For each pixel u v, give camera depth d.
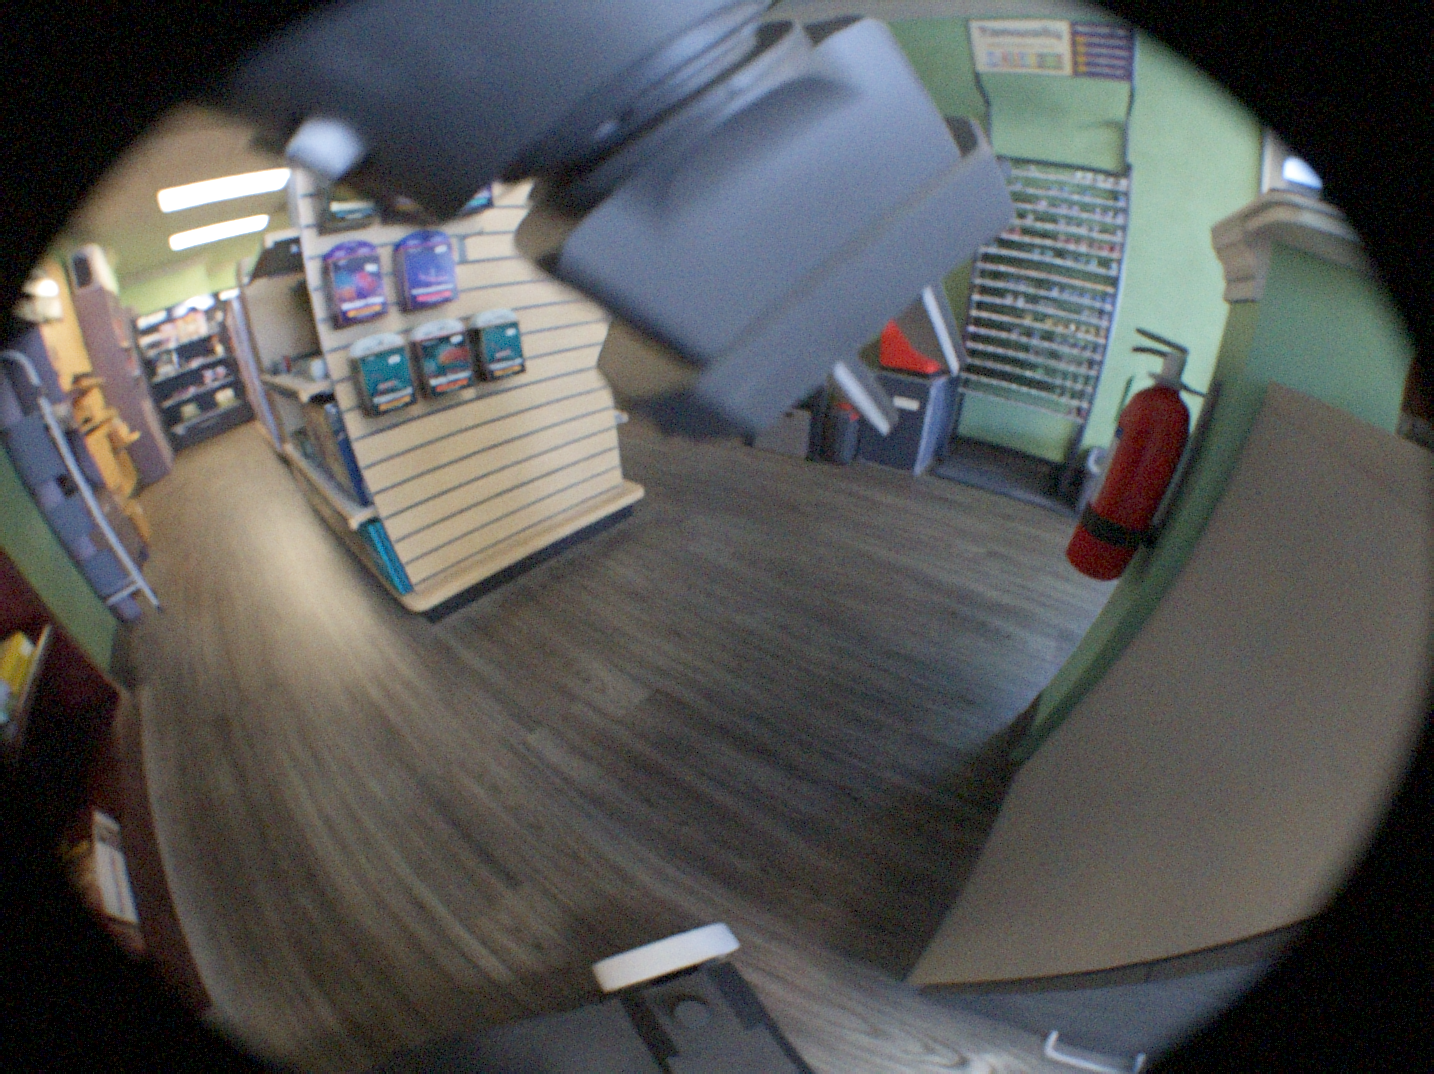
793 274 0.080
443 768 0.846
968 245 0.083
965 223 0.077
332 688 1.003
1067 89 0.915
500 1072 0.266
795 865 0.691
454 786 0.811
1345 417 0.164
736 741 0.934
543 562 1.483
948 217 0.075
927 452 2.057
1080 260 1.223
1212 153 0.733
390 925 0.528
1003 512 1.755
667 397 0.097
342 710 0.946
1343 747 0.107
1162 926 0.158
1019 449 2.118
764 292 0.081
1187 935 0.131
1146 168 0.967
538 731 0.948
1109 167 1.066
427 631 1.209
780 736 0.942
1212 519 0.406
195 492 2.281
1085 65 0.674
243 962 0.367
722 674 1.097
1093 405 1.586
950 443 2.303
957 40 0.984
